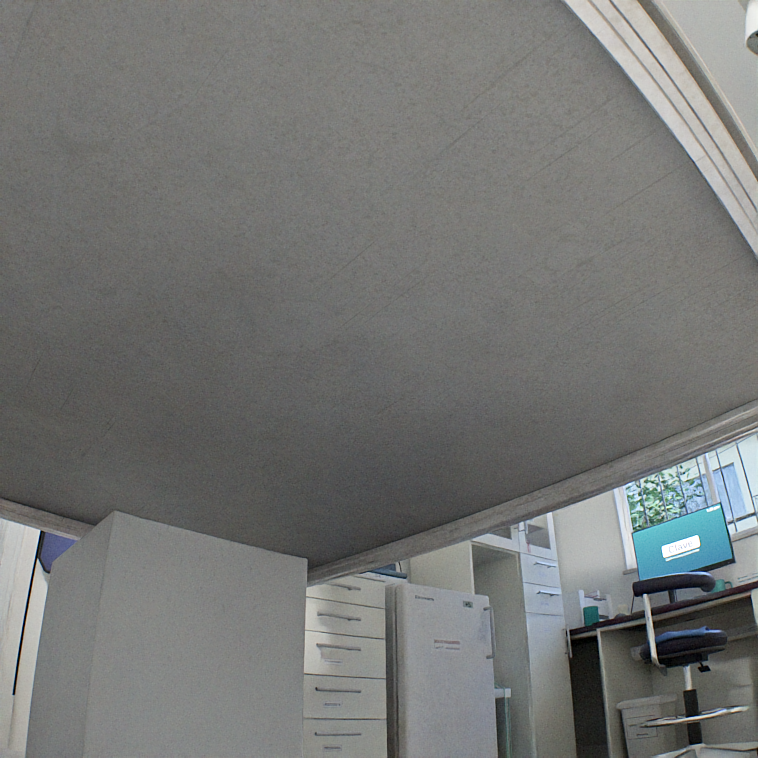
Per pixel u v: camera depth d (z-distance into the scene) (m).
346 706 1.706
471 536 1.052
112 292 0.518
